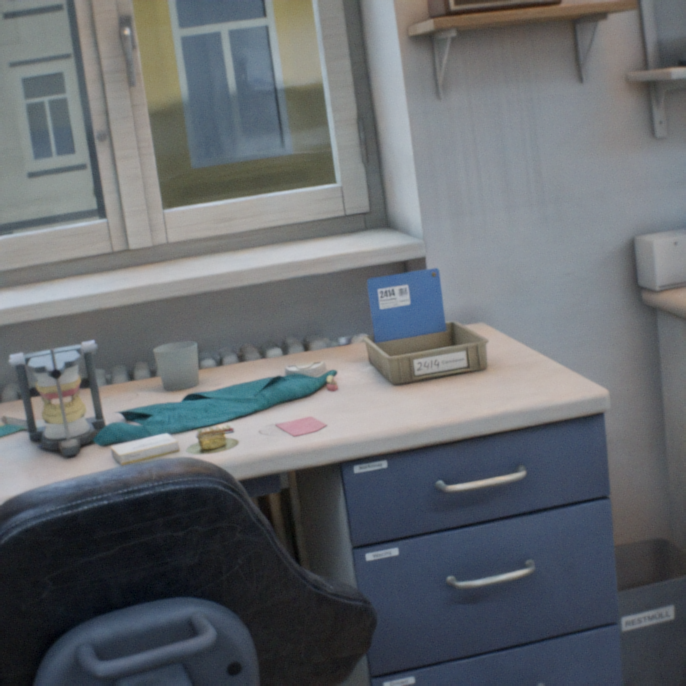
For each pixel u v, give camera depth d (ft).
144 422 6.460
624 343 8.303
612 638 6.296
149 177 8.449
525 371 6.529
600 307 8.220
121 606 3.632
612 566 6.213
